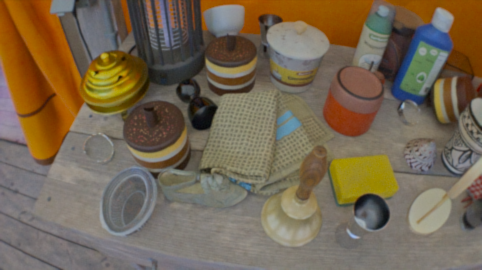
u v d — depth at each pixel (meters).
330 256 0.350
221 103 0.449
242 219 0.382
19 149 1.446
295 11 0.694
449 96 0.440
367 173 0.392
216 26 0.575
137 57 0.479
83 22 0.592
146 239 0.357
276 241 0.360
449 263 0.330
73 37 0.815
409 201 0.398
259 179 0.379
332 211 0.391
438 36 0.404
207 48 0.482
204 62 0.557
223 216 0.383
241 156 0.401
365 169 0.396
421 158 0.409
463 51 0.672
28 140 0.955
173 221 0.375
